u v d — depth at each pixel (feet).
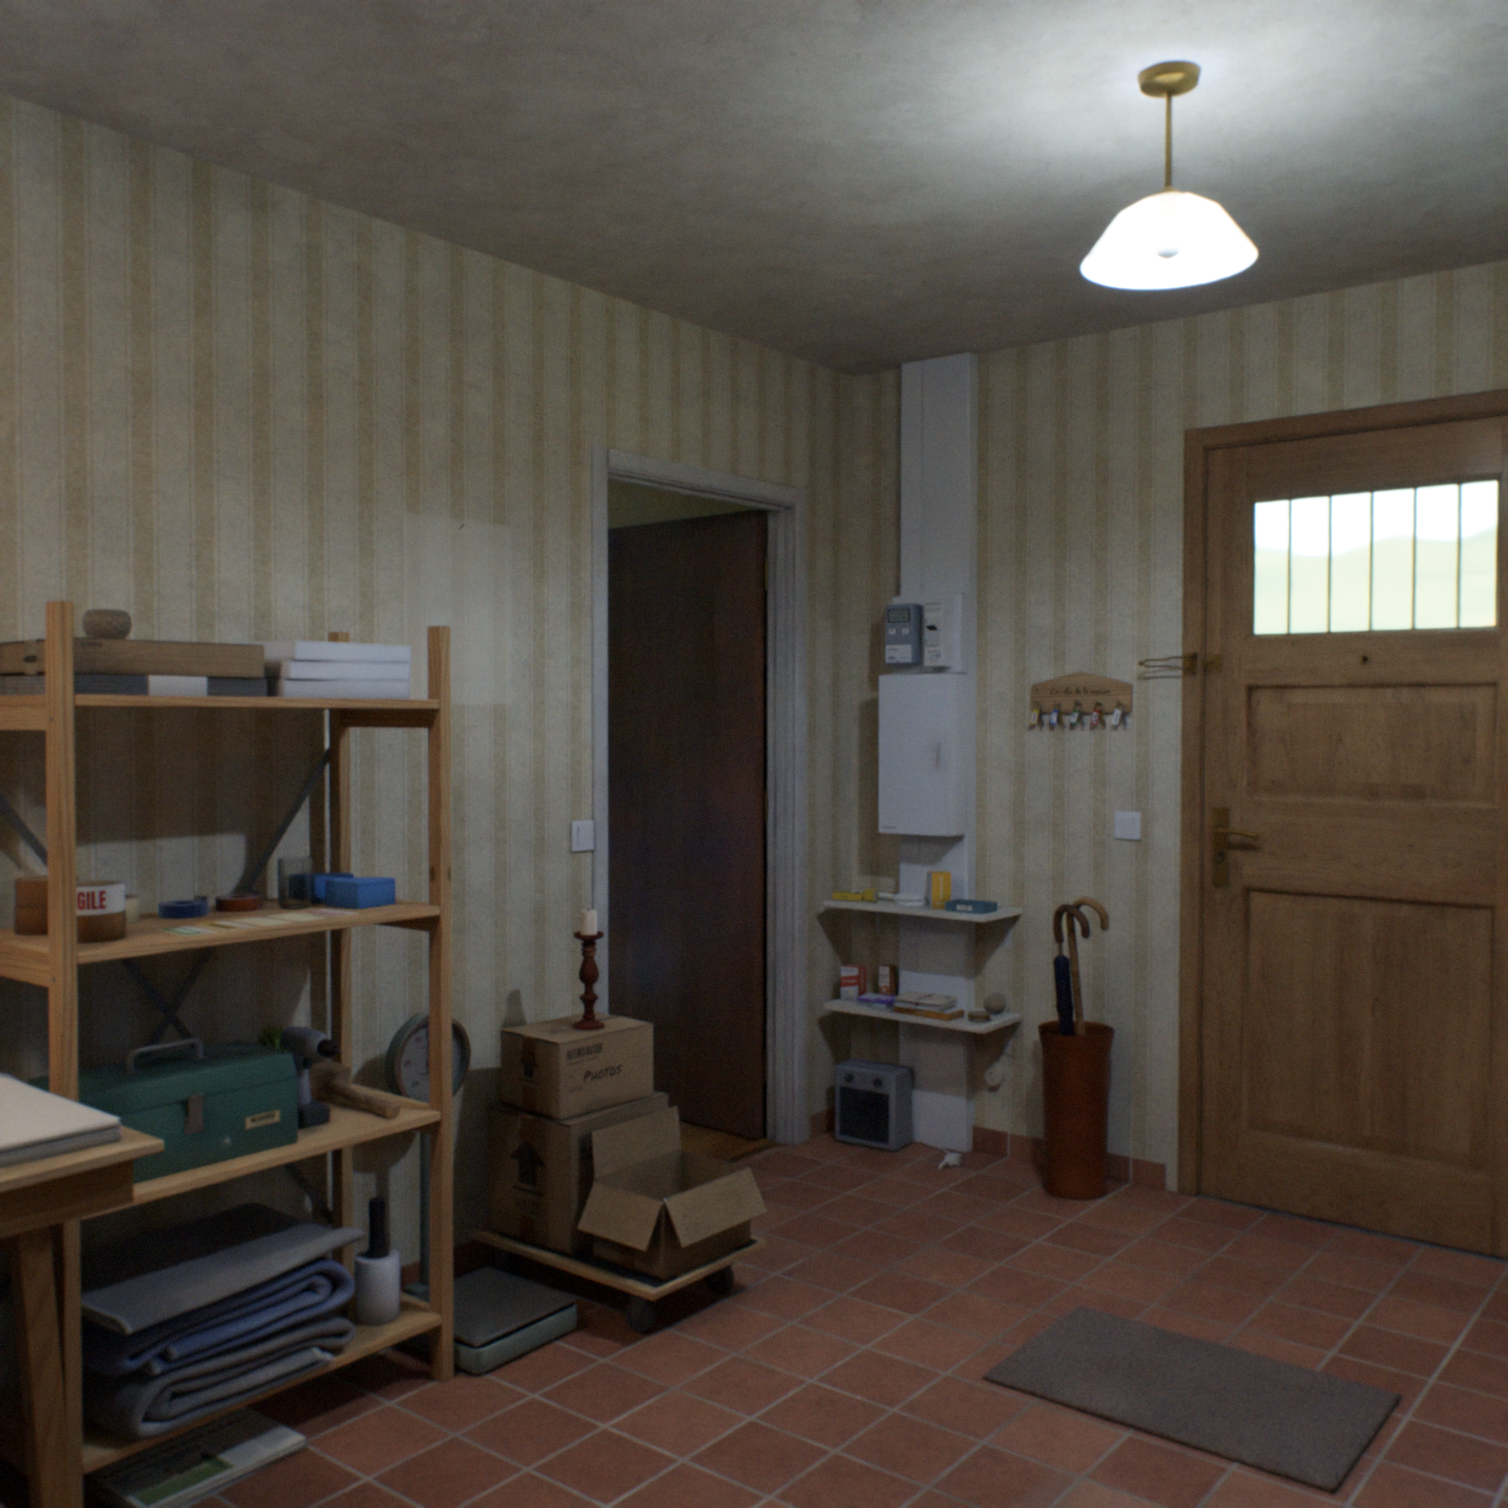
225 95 8.533
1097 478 13.802
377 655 9.223
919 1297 10.989
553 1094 10.780
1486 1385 9.549
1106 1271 11.510
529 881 11.940
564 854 12.253
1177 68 8.064
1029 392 14.236
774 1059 15.023
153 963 9.345
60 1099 6.881
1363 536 12.371
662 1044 15.939
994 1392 9.443
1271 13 7.527
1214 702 13.129
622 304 12.703
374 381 10.635
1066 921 12.796
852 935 15.694
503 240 11.121
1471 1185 11.857
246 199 9.782
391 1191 10.878
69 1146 6.353
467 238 11.076
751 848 14.973
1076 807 14.004
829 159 9.501
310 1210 10.316
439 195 10.164
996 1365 9.772
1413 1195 12.140
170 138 9.168
